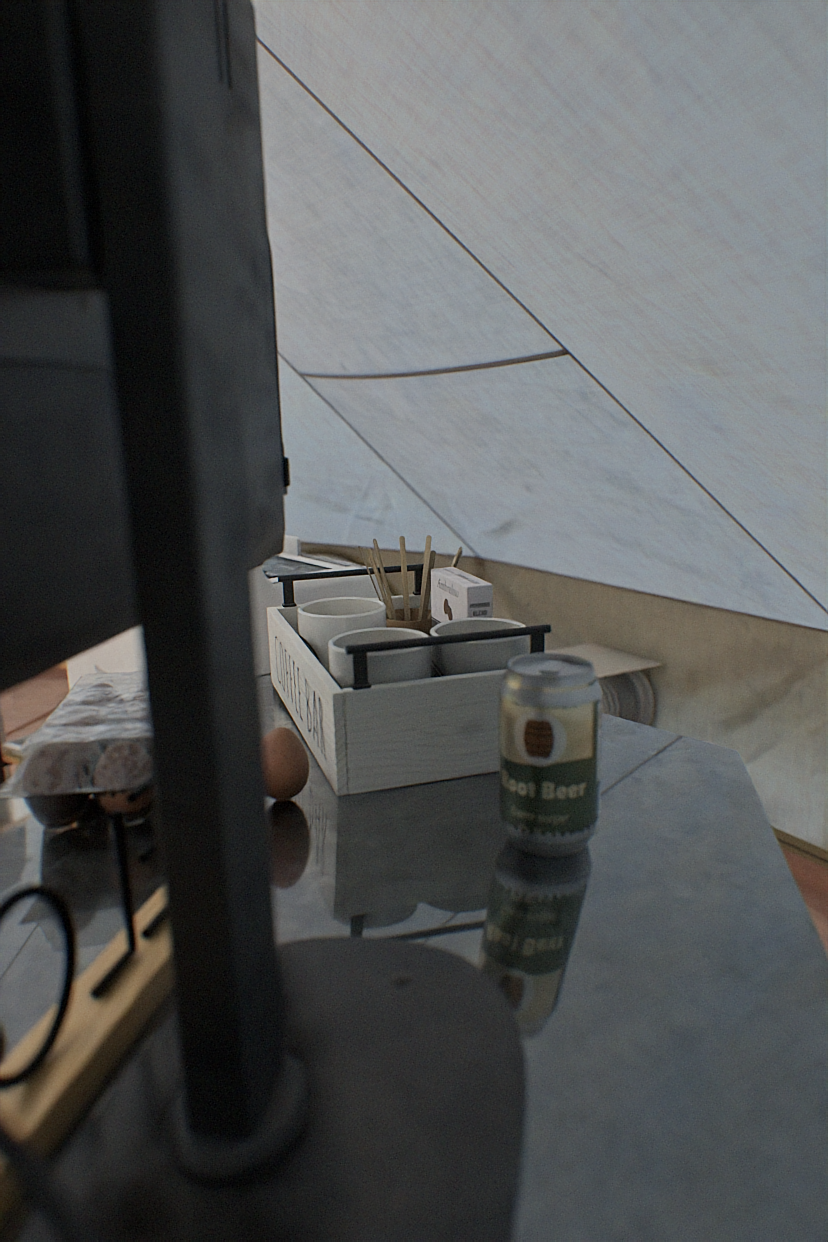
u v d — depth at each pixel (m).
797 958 0.481
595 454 1.621
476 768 0.723
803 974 0.467
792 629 1.844
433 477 2.222
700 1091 0.391
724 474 1.322
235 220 0.506
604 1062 0.409
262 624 1.255
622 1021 0.436
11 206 0.269
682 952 0.488
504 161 0.907
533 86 0.748
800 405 0.903
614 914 0.526
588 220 0.886
